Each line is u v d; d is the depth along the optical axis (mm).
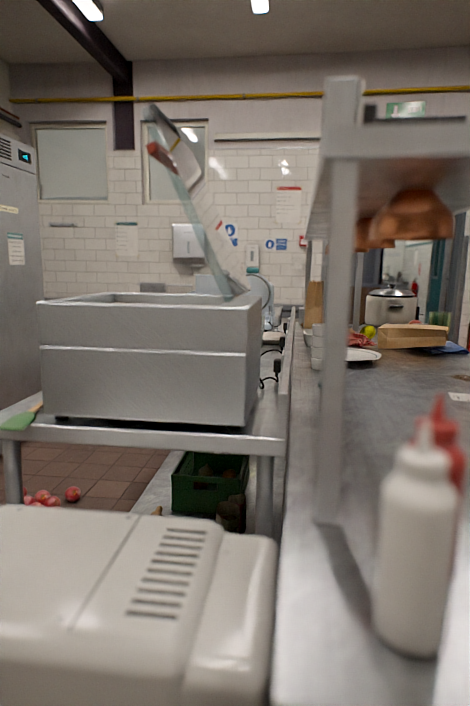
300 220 4075
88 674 584
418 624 441
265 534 1059
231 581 728
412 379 1518
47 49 3850
